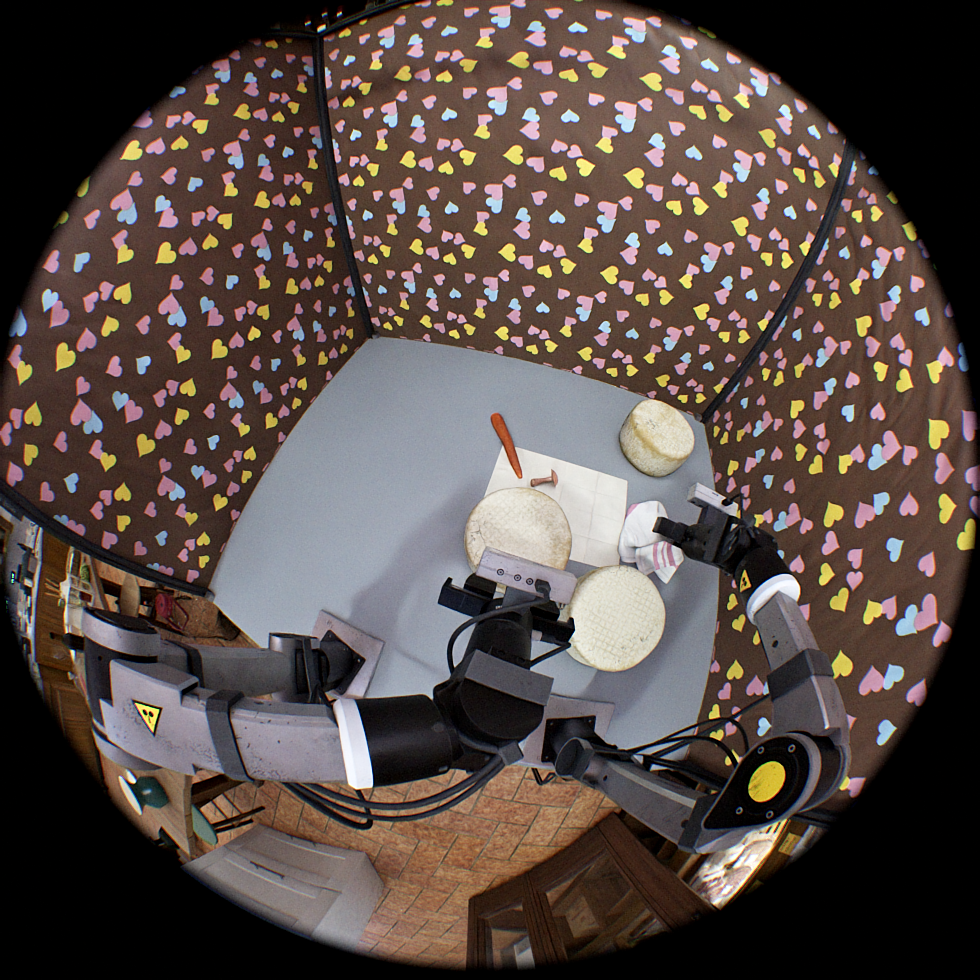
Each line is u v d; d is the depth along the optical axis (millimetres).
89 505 124
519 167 323
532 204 390
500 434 607
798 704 52
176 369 270
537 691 143
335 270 560
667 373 623
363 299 704
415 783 723
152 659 57
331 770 73
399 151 311
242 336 393
